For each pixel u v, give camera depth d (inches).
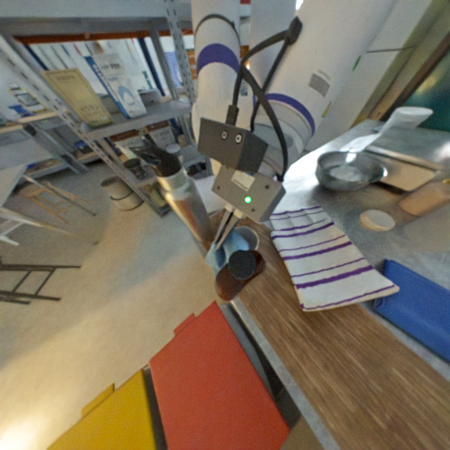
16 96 70.77
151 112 39.41
